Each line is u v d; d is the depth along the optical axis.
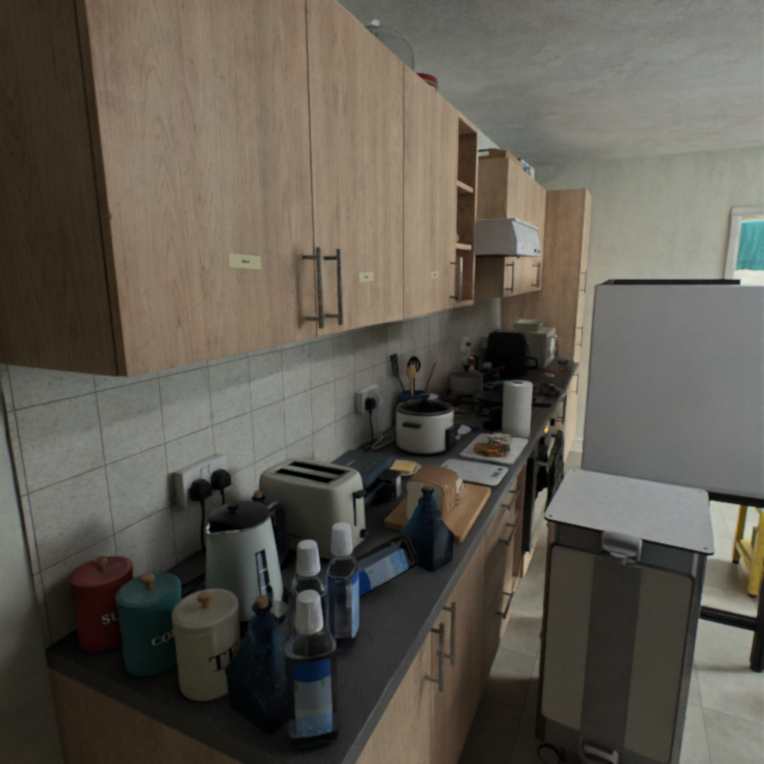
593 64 2.220
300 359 1.653
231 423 1.384
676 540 1.410
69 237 0.727
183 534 1.261
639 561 1.361
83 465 1.009
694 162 3.916
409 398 2.271
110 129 0.679
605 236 4.268
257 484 1.507
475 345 3.549
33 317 0.796
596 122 3.092
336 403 1.885
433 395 2.460
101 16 0.655
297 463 1.390
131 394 1.095
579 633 1.471
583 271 4.085
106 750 0.948
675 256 4.085
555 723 1.674
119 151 0.693
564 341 3.993
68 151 0.695
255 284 0.966
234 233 0.904
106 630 0.957
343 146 1.207
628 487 1.757
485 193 2.783
